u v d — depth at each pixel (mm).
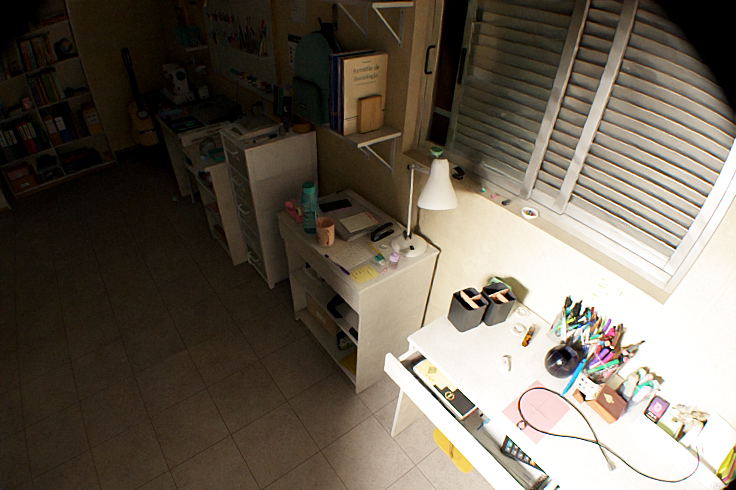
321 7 1541
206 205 2657
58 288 2471
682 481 860
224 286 2493
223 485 1592
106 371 1998
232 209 2372
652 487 860
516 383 1099
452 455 1687
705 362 870
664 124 837
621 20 783
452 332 1238
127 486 1566
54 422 1764
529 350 1186
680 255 927
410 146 1549
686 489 843
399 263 1491
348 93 1347
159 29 3550
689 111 774
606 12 803
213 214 2572
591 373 1091
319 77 1542
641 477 882
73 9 2958
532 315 1295
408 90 1367
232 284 2507
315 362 2063
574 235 1132
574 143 1042
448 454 1690
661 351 971
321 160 2096
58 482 1551
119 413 1821
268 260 2317
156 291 2455
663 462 905
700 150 784
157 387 1937
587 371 1105
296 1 1660
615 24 807
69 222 3062
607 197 1052
